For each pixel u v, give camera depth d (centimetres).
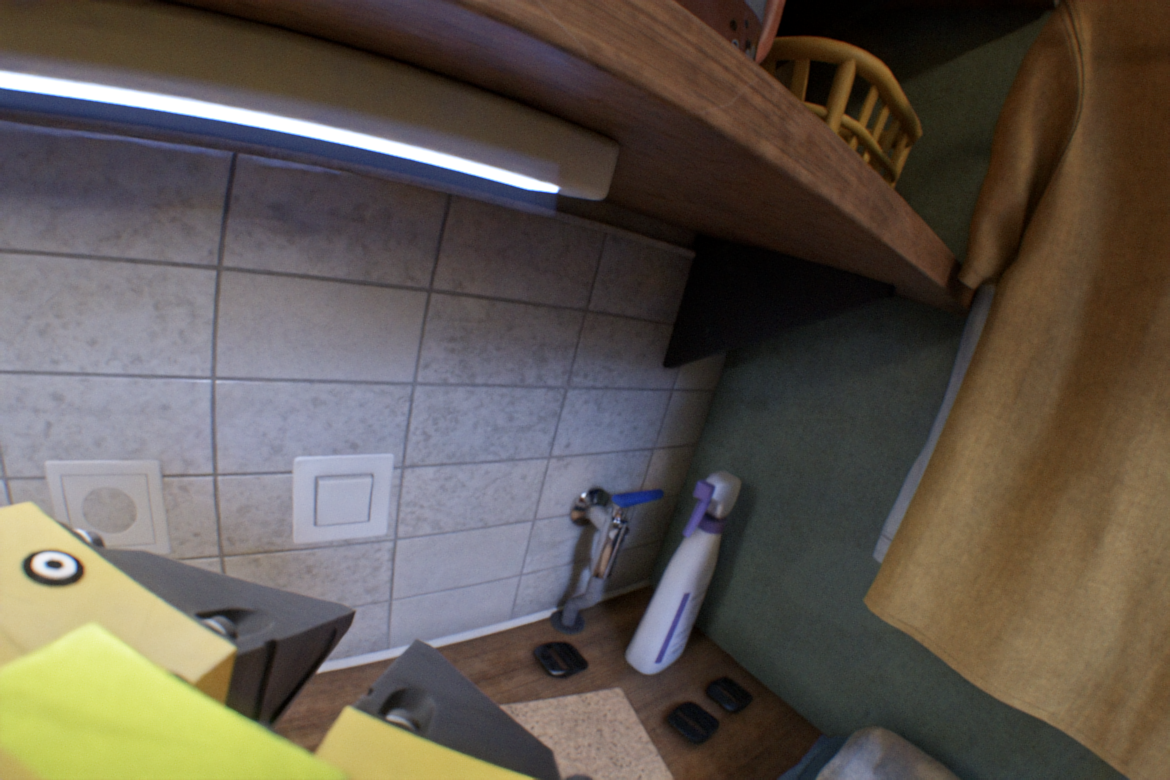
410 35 9.2
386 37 9.5
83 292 21.7
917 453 44.0
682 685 52.7
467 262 37.5
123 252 22.6
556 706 45.8
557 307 44.3
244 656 5.5
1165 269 17.9
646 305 50.6
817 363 52.8
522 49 9.1
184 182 23.6
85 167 19.6
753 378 59.1
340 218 30.5
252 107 9.5
